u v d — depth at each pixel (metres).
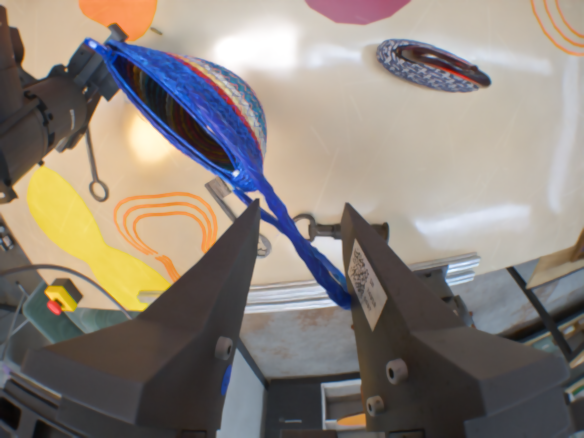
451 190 0.337
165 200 0.362
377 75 0.262
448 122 0.284
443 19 0.214
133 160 0.327
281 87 0.276
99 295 0.509
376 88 0.271
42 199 0.366
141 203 0.366
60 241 0.422
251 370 1.905
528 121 0.265
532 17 0.182
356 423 1.124
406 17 0.220
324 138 0.308
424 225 0.372
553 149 0.281
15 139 0.094
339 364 2.024
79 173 0.338
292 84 0.274
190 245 0.407
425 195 0.344
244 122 0.116
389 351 0.057
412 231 0.379
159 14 0.223
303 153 0.320
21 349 1.534
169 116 0.153
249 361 1.895
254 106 0.131
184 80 0.097
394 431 0.051
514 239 0.383
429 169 0.322
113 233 0.401
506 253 0.402
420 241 0.389
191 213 0.373
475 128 0.284
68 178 0.342
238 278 0.072
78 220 0.389
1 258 1.590
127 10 0.216
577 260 0.987
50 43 0.221
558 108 0.243
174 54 0.112
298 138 0.309
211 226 0.384
